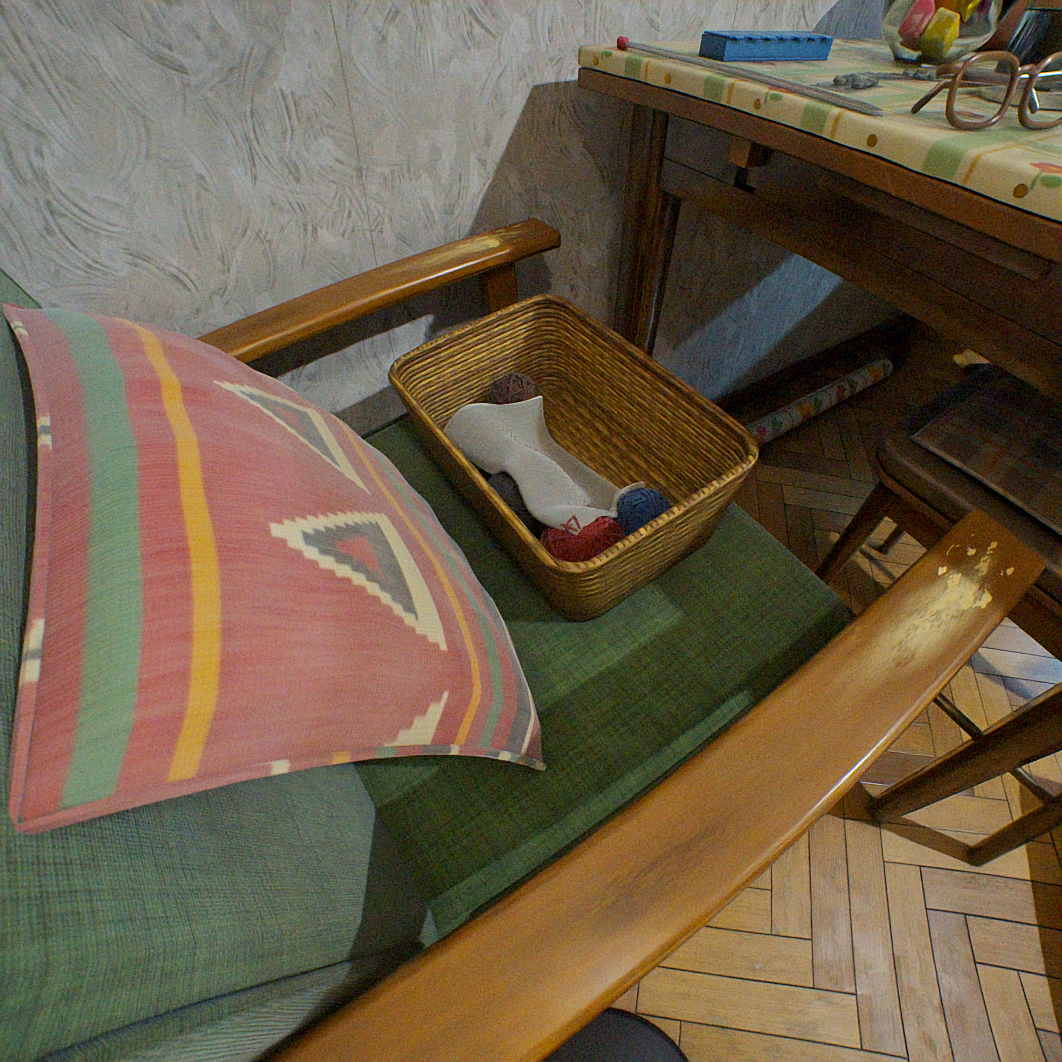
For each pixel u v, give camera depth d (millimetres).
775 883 701
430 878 372
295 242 539
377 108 493
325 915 241
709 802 257
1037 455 515
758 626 464
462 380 577
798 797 256
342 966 230
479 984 214
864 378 1354
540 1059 201
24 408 260
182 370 281
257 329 514
